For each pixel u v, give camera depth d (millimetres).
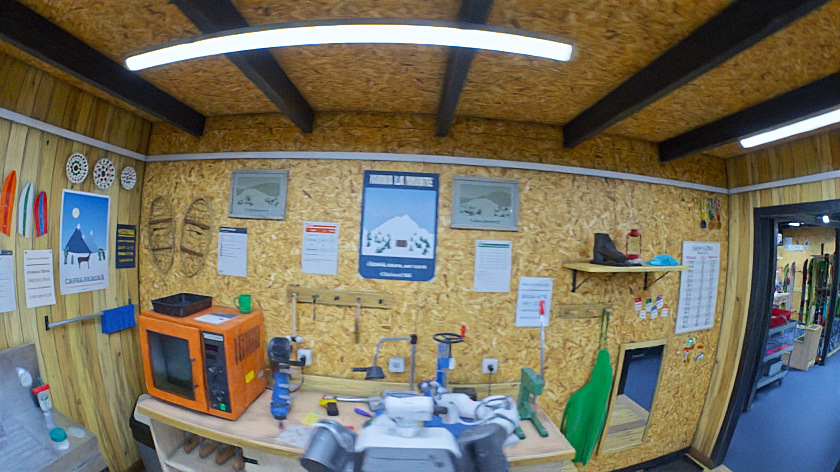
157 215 1900
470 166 1952
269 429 1335
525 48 845
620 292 1939
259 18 964
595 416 1801
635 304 1937
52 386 939
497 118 1957
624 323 1931
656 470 1804
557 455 1218
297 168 1932
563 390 1907
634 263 1654
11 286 776
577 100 1554
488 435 765
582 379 1912
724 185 1993
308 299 1881
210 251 1900
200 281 1890
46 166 1022
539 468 1247
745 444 1647
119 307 1593
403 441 764
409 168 1945
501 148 1961
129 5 706
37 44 553
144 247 1888
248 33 810
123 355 1623
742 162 1808
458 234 1935
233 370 1373
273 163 1931
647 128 1762
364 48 1224
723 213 1983
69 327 1173
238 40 816
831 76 545
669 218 1968
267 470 1221
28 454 466
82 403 1141
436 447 735
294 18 990
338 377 1885
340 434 787
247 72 1111
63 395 1004
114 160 1587
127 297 1742
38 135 931
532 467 1247
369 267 1914
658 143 1989
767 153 1534
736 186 1890
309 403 1673
